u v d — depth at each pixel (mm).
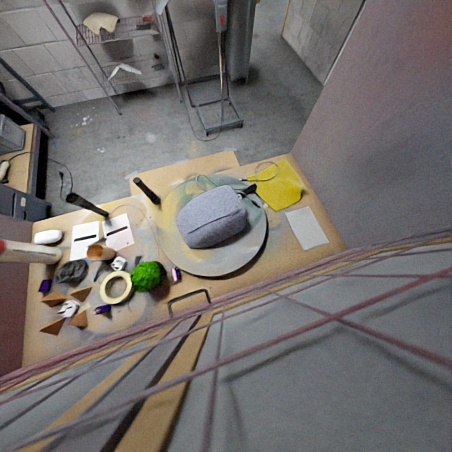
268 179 665
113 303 490
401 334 88
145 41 1764
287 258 560
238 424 71
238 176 676
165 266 551
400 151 345
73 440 85
